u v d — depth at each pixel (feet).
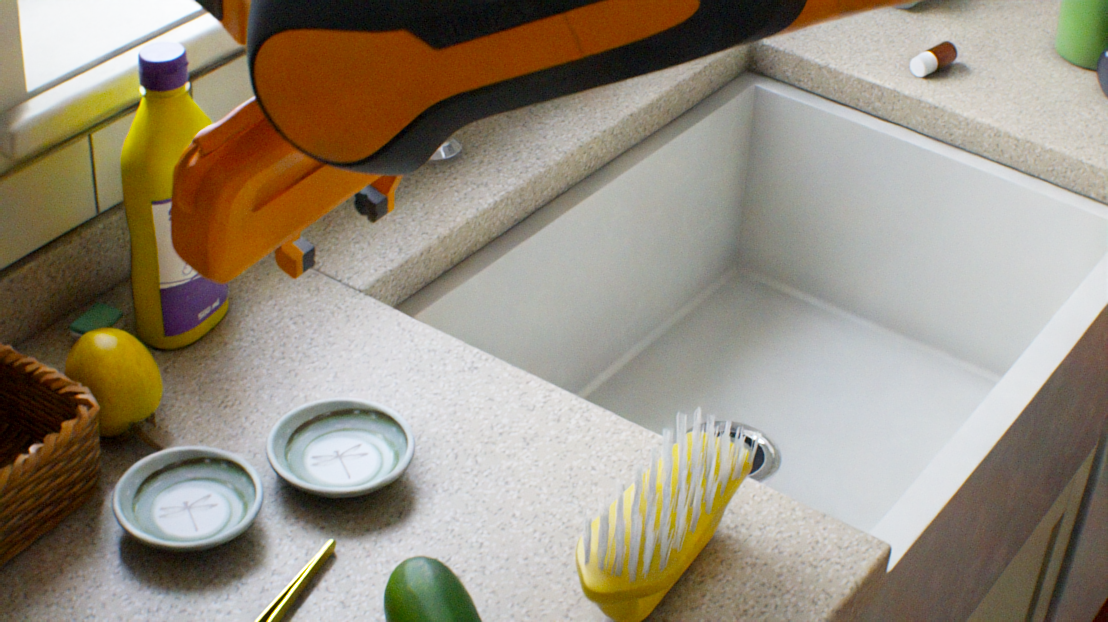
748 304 5.779
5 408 3.717
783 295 5.833
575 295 5.091
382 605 3.406
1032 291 5.283
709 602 3.457
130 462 3.713
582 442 3.852
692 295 5.754
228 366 4.012
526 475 3.752
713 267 5.810
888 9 5.807
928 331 5.590
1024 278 5.281
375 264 4.386
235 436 3.806
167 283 3.929
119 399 3.647
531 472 3.761
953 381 5.483
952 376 5.505
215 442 3.786
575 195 4.949
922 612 4.192
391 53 2.154
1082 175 5.064
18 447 3.689
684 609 3.438
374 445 3.761
